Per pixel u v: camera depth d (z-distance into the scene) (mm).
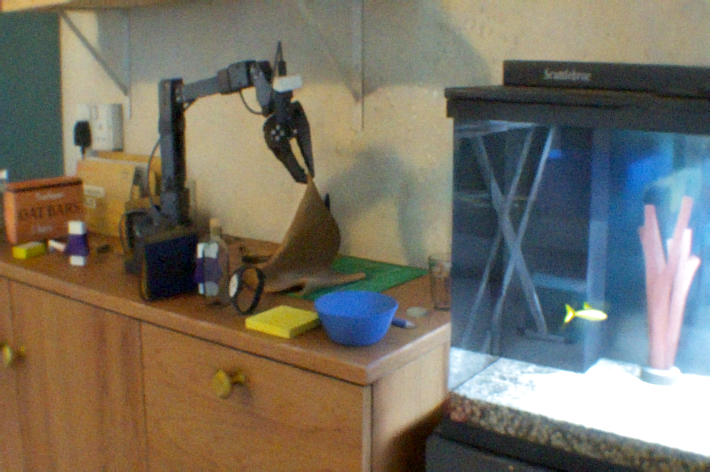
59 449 1409
